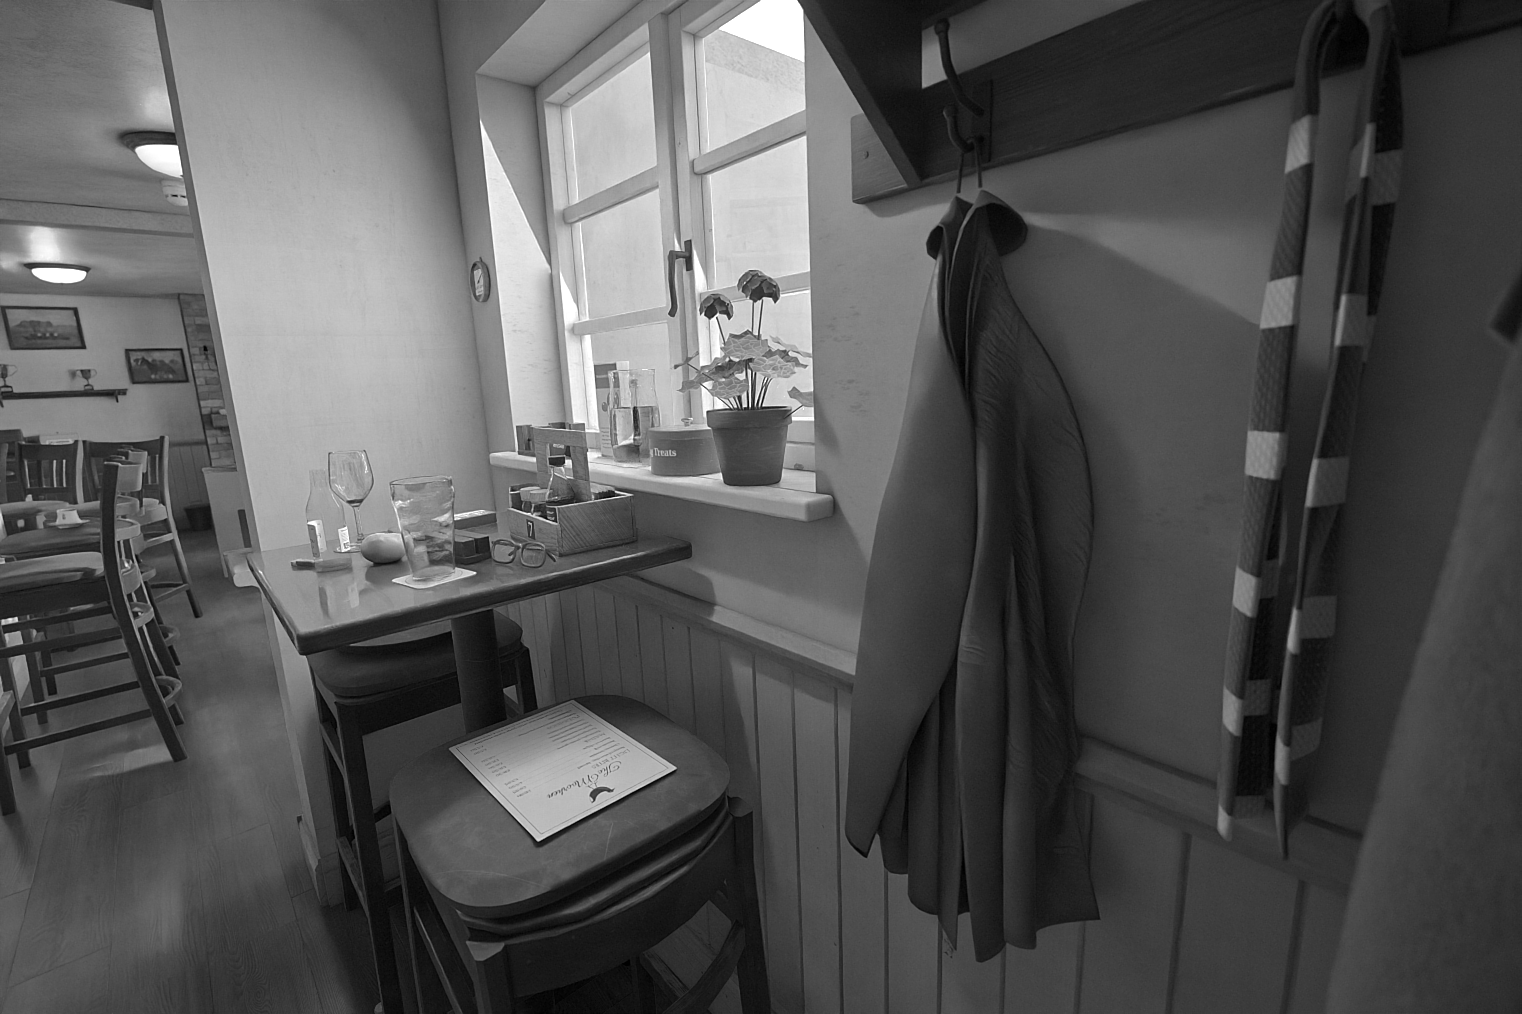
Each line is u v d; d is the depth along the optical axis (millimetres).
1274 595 552
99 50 2016
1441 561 509
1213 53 547
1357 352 466
